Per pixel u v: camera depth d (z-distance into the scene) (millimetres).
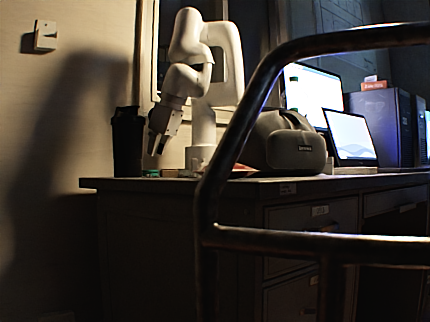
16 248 1052
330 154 1894
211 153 1288
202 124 1306
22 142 1079
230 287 745
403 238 369
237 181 713
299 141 966
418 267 353
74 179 1198
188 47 1121
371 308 1599
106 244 1077
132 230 983
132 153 1085
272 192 700
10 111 1051
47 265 1119
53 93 1149
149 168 1394
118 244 1033
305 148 970
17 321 1026
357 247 390
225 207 757
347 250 396
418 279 1447
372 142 1654
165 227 887
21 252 1062
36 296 1083
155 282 917
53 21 1137
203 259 513
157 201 908
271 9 1964
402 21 2843
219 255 767
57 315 1093
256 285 707
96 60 1252
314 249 419
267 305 728
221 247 497
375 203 1060
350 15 2500
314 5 2148
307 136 987
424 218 1448
